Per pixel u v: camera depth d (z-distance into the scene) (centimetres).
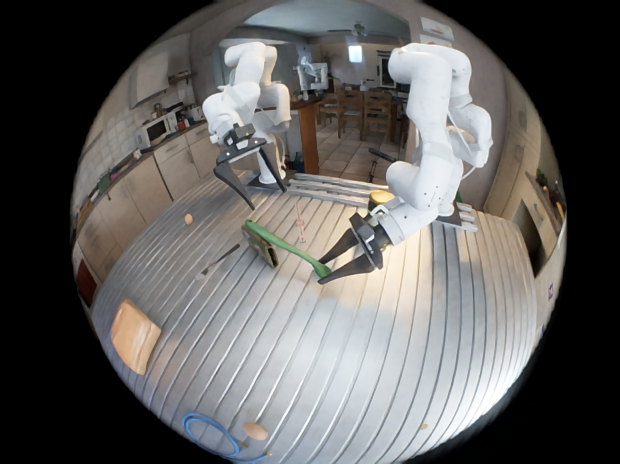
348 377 34.0
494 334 32.8
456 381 27.5
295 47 371.2
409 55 26.5
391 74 32.6
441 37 79.3
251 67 44.0
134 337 28.8
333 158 282.7
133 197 130.7
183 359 35.2
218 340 40.5
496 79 76.2
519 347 24.5
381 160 272.5
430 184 30.1
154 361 32.4
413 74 28.4
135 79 85.6
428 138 28.1
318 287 51.5
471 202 173.2
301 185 88.0
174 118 162.4
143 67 81.5
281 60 377.9
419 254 57.3
